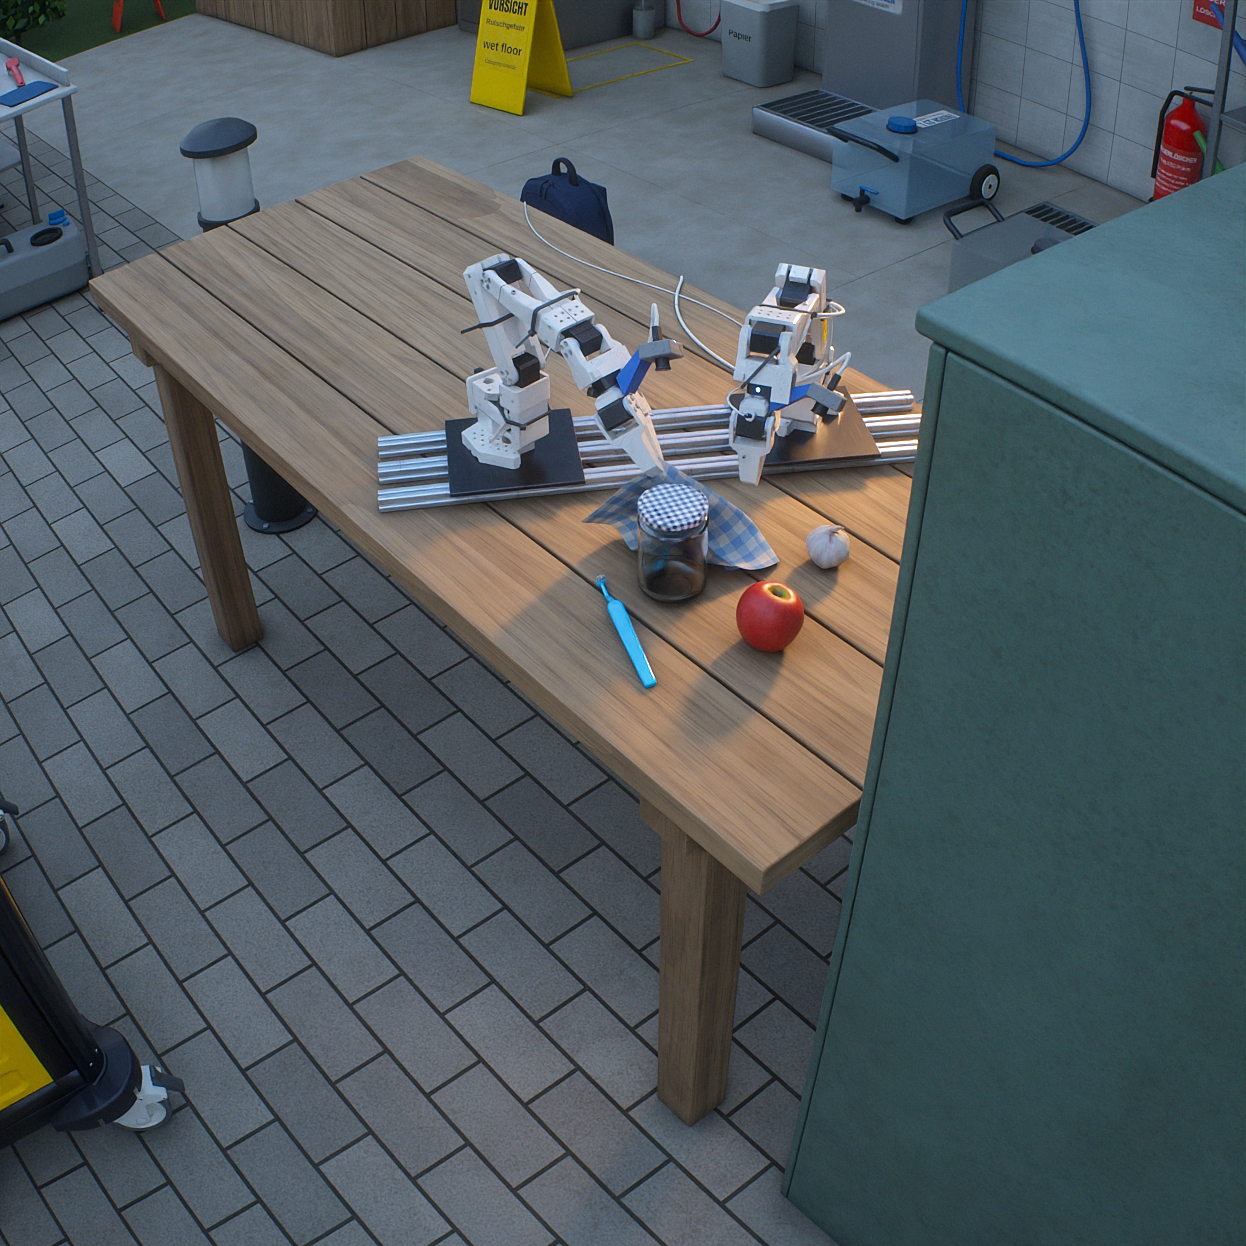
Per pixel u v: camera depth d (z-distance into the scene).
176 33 5.959
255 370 1.827
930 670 0.980
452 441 1.631
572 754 2.305
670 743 1.287
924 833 1.073
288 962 1.972
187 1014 1.890
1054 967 1.010
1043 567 0.844
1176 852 0.850
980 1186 1.254
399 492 1.566
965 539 0.890
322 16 5.278
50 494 2.916
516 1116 1.777
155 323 1.951
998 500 0.850
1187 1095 0.937
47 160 4.662
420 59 5.245
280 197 4.151
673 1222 1.648
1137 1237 1.068
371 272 2.045
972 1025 1.139
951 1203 1.318
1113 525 0.781
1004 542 0.862
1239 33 3.504
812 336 1.509
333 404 1.751
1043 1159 1.140
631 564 1.490
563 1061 1.848
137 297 2.024
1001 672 0.919
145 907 2.042
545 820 2.194
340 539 2.763
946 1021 1.170
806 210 3.974
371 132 4.574
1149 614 0.787
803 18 4.935
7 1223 1.569
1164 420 0.734
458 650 2.505
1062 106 4.218
